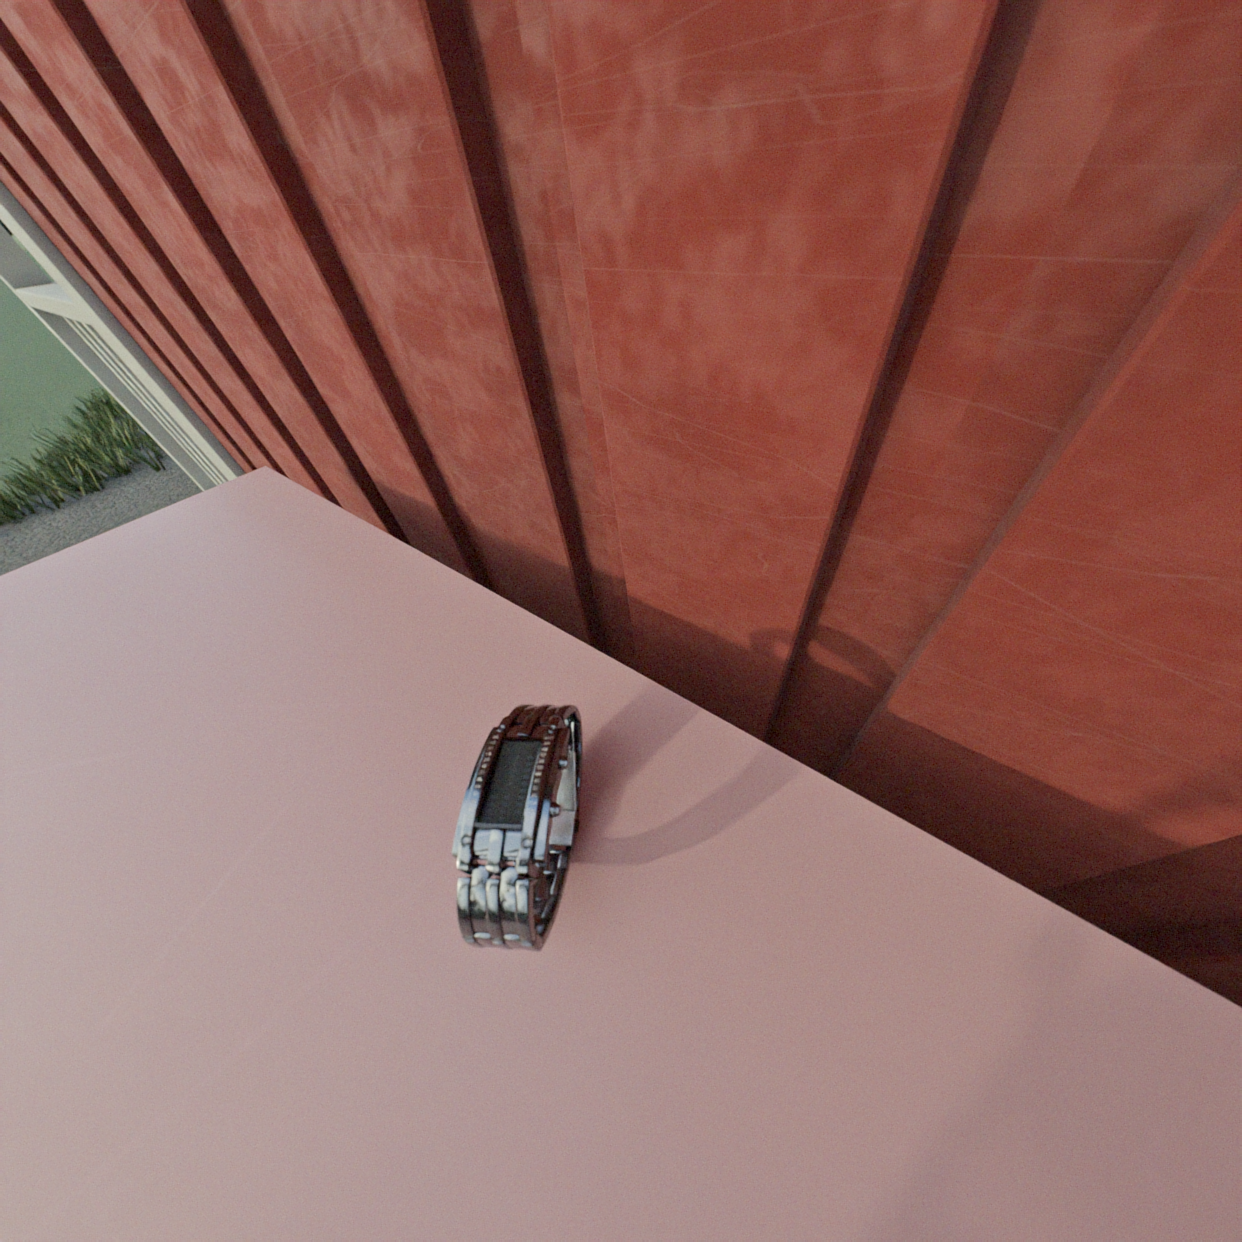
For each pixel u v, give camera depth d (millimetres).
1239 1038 136
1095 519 139
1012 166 115
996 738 218
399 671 269
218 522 420
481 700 249
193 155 302
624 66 135
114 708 266
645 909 172
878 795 313
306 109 218
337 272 312
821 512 194
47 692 280
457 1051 148
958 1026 143
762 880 176
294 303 352
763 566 235
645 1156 129
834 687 293
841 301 141
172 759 238
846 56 109
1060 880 257
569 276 212
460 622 296
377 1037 152
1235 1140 123
